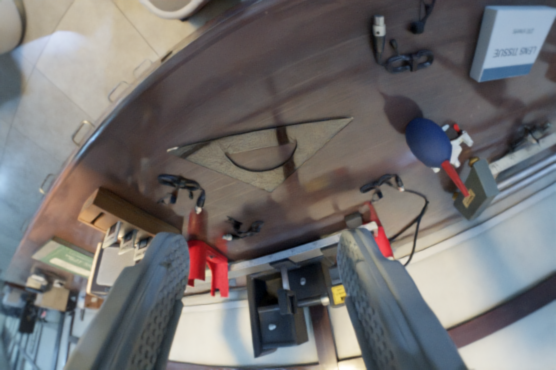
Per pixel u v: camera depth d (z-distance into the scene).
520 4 0.085
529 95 0.166
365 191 0.303
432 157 0.176
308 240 0.425
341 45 0.137
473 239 0.507
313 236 0.412
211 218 0.311
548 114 0.193
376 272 0.064
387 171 0.273
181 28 0.685
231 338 0.692
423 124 0.184
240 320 0.722
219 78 0.149
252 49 0.135
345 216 0.361
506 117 0.200
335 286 0.342
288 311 0.347
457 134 0.225
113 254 0.326
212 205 0.285
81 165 0.187
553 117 0.198
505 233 0.453
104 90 0.805
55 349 1.138
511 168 0.278
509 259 0.412
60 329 1.255
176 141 0.191
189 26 0.686
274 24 0.121
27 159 0.953
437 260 0.539
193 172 0.229
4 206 1.254
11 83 0.563
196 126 0.182
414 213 0.405
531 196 0.443
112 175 0.210
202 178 0.239
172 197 0.251
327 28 0.126
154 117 0.165
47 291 0.616
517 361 0.268
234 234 0.362
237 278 0.602
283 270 0.418
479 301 0.411
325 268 0.515
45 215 0.246
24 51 0.492
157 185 0.237
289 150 0.223
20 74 0.556
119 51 0.684
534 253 0.371
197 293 0.751
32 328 1.096
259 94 0.166
